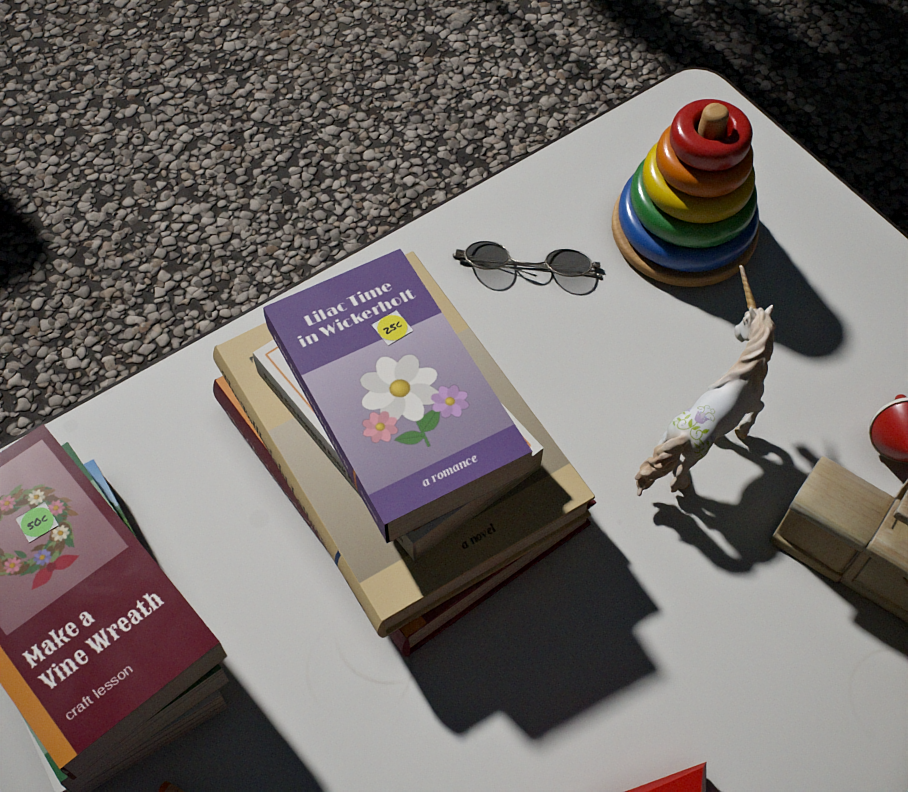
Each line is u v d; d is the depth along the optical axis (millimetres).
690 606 762
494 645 747
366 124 1969
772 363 859
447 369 714
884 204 1886
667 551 781
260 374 768
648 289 892
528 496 730
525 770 708
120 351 1732
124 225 1854
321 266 1816
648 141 970
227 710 725
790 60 2052
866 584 753
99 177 1904
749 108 990
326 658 742
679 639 750
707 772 708
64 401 1688
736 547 783
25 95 1996
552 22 2098
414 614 718
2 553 691
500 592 766
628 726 722
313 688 732
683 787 676
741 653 746
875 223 927
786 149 966
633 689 733
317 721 721
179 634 667
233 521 790
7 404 1684
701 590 767
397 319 732
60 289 1789
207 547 781
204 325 1757
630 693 732
